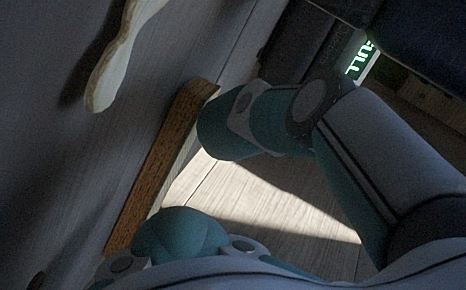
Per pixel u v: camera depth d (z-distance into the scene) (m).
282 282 0.052
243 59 0.282
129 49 0.095
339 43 0.323
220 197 0.418
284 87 0.137
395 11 0.142
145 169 0.189
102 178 0.148
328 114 0.108
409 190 0.080
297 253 0.405
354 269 0.419
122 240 0.204
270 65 0.340
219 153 0.164
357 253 0.438
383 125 0.097
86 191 0.140
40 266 0.137
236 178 0.447
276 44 0.335
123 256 0.146
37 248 0.126
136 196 0.195
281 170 0.487
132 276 0.054
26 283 0.132
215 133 0.159
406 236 0.076
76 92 0.096
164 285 0.050
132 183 0.191
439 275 0.057
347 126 0.101
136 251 0.145
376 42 0.147
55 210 0.123
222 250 0.147
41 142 0.094
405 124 0.100
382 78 0.667
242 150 0.157
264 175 0.468
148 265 0.141
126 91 0.124
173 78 0.161
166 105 0.173
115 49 0.088
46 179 0.106
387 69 0.684
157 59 0.134
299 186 0.479
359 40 0.326
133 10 0.088
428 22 0.140
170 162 0.185
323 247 0.425
